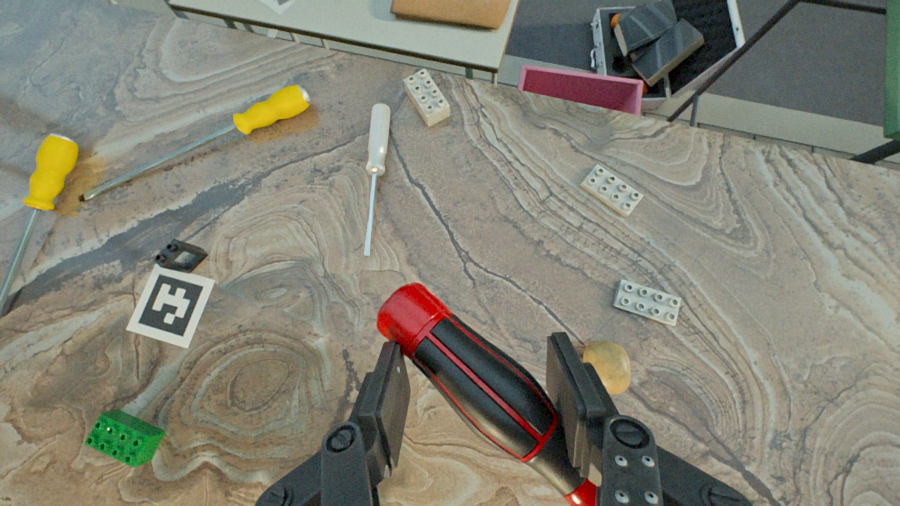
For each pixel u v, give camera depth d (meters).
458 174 0.383
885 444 0.301
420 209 0.376
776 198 0.355
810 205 0.351
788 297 0.333
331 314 0.356
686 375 0.323
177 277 0.376
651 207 0.361
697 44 1.044
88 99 0.436
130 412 0.347
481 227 0.367
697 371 0.323
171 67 0.439
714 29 1.023
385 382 0.112
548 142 0.384
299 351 0.350
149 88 0.434
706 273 0.343
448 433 0.325
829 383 0.315
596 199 0.366
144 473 0.333
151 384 0.352
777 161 0.364
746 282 0.338
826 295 0.331
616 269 0.349
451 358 0.123
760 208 0.354
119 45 0.452
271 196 0.391
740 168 0.364
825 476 0.299
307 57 0.430
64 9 0.472
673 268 0.346
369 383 0.111
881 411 0.307
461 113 0.399
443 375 0.121
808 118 1.172
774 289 0.335
